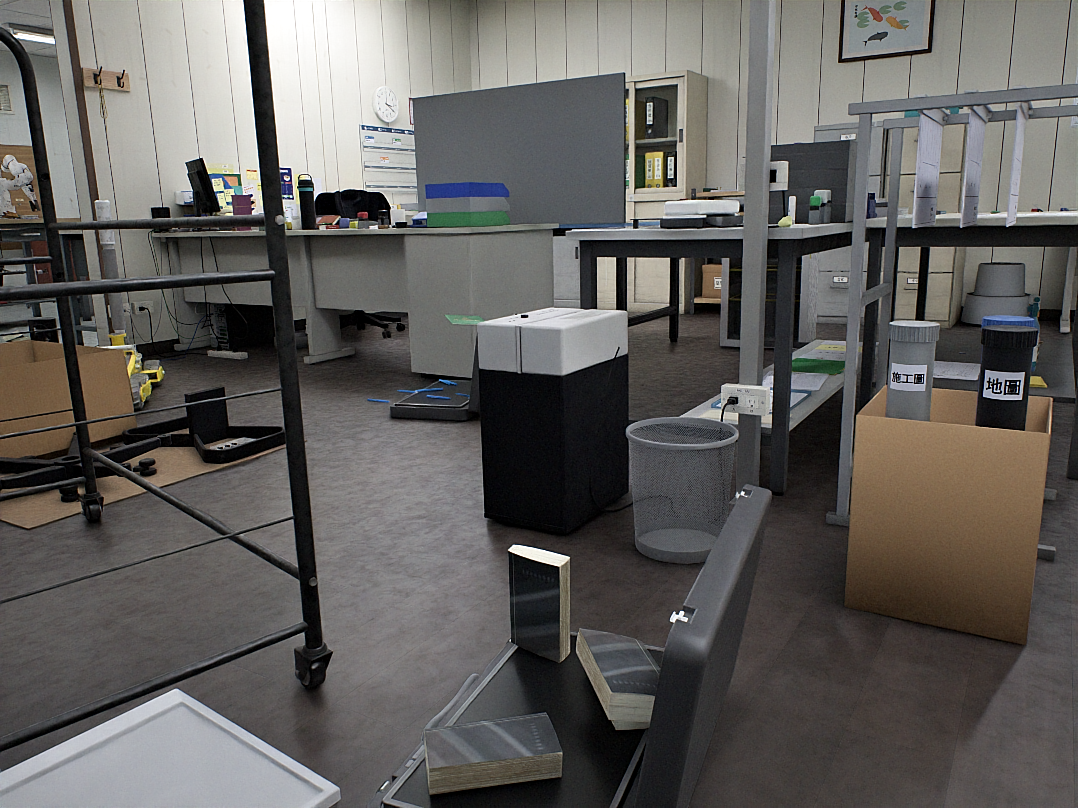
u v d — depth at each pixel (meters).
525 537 2.081
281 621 1.678
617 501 2.323
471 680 1.360
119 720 1.075
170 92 5.068
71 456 2.643
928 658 1.479
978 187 2.135
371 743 1.280
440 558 1.967
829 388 2.817
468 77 7.539
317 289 4.567
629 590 1.775
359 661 1.518
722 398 2.202
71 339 2.146
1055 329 5.222
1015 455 1.459
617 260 4.408
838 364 3.224
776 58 6.167
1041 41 5.310
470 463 2.716
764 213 2.096
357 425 3.254
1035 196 5.494
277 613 1.712
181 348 5.209
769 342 3.983
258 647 1.326
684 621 0.878
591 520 2.184
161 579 1.891
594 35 6.876
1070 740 1.244
